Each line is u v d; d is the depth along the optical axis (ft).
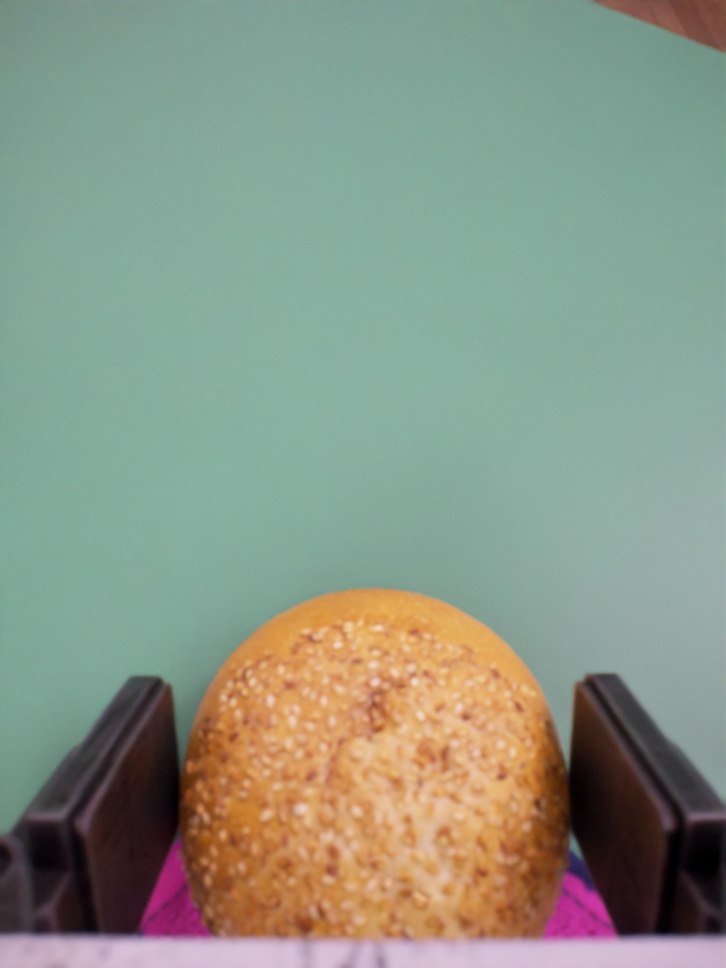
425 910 0.299
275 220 0.727
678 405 0.584
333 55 0.894
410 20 0.934
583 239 0.694
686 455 0.559
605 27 0.907
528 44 0.890
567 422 0.580
